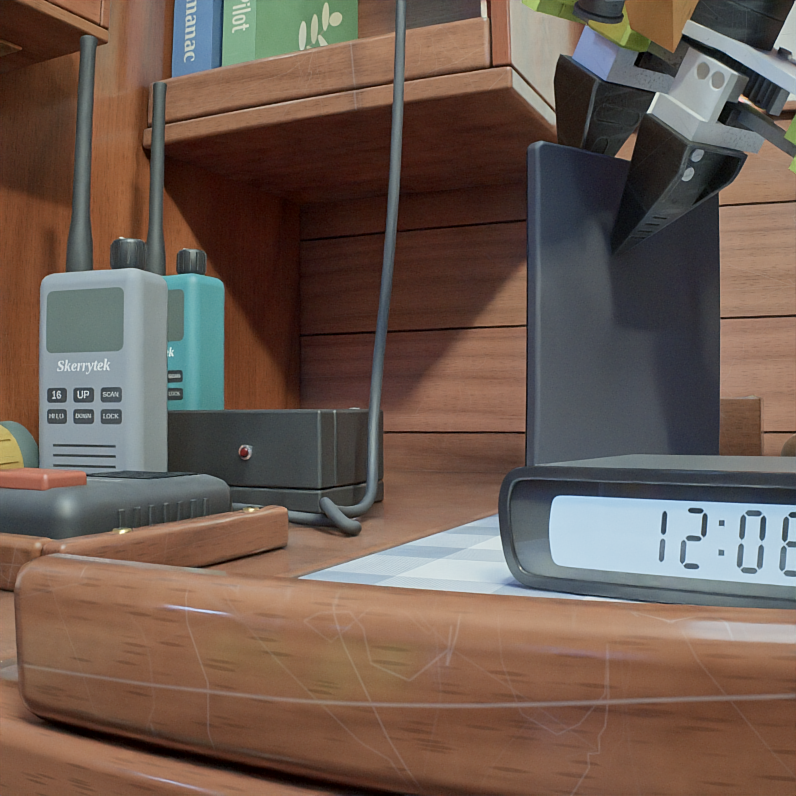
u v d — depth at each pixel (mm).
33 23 466
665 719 105
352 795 125
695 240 395
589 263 359
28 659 148
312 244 867
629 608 113
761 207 700
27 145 563
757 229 701
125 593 140
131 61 653
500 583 262
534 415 346
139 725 138
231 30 665
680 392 389
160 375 456
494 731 114
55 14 462
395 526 428
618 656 108
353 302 848
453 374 806
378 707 121
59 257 590
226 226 762
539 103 598
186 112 648
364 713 122
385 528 421
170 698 136
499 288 790
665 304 384
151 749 141
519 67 560
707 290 399
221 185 756
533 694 112
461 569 286
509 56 546
